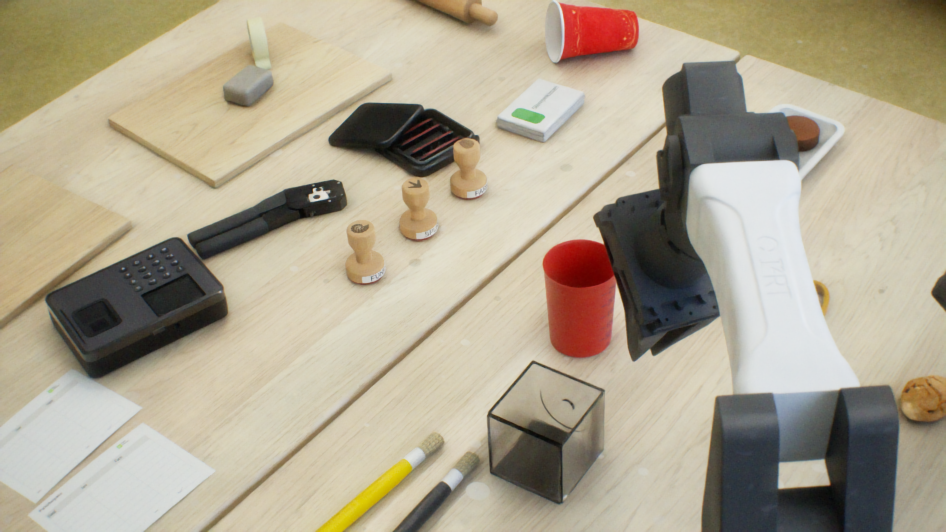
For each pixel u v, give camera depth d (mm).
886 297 1413
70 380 1382
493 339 1398
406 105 1698
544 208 1561
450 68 1802
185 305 1409
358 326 1424
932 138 1628
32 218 1580
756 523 681
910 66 2867
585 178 1600
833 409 693
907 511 1194
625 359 1365
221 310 1435
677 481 1239
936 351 1347
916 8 3055
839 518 692
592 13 1769
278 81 1779
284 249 1529
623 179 1595
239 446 1302
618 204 1008
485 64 1805
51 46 3128
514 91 1751
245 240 1537
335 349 1399
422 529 1213
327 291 1470
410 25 1895
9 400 1364
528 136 1667
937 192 1546
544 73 1781
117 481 1271
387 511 1231
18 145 1723
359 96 1753
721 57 1790
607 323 1353
